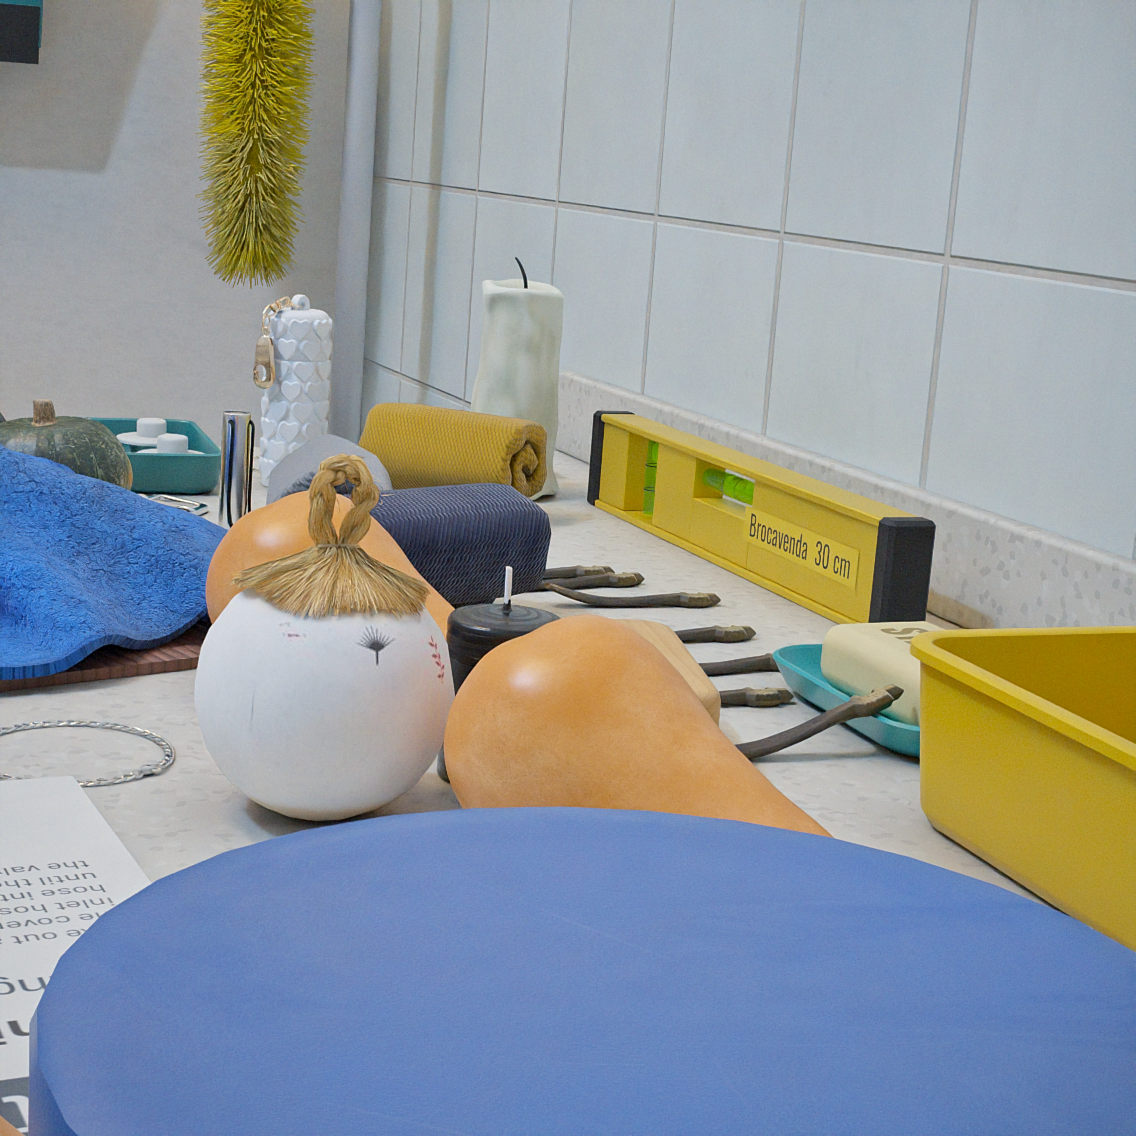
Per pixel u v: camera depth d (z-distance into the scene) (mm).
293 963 169
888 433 906
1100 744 482
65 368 1562
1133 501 747
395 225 1570
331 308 1634
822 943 182
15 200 1519
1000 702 528
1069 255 781
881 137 907
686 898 190
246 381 1620
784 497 868
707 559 933
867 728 649
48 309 1547
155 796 554
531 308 1034
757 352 1020
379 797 531
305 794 521
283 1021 158
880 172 908
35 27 1446
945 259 861
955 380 855
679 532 964
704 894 192
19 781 545
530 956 174
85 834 509
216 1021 157
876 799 598
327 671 511
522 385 1041
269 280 1609
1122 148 750
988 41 829
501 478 964
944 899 195
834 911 190
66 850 497
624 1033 160
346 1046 154
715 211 1061
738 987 171
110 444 886
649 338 1139
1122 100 749
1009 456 820
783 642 786
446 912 183
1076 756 497
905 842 561
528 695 487
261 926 176
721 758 482
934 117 867
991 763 535
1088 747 491
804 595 853
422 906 184
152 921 174
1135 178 743
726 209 1049
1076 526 780
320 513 531
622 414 1047
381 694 515
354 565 532
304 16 1510
